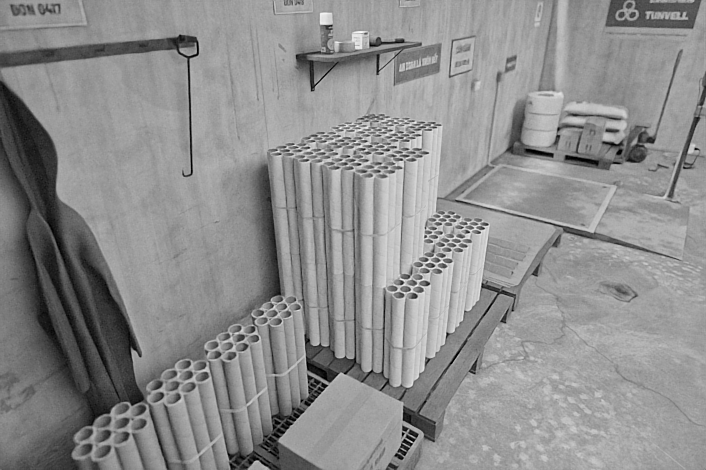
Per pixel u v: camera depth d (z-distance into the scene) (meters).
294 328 1.930
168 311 2.098
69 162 1.581
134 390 1.990
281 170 2.080
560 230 3.567
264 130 2.293
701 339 2.639
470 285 2.594
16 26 1.356
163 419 1.506
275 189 2.117
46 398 1.734
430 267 2.204
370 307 2.079
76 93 1.542
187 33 1.815
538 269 3.213
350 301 2.166
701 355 2.524
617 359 2.502
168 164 1.899
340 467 1.547
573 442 2.045
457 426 2.126
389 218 1.910
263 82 2.205
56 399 1.768
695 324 2.758
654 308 2.900
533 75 5.912
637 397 2.268
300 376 2.056
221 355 1.687
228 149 2.137
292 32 2.274
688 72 5.283
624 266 3.344
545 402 2.245
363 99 2.928
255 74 2.152
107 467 1.314
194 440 1.613
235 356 1.688
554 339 2.651
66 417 1.822
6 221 1.472
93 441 1.347
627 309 2.893
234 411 1.751
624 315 2.840
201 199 2.085
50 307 1.479
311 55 2.292
